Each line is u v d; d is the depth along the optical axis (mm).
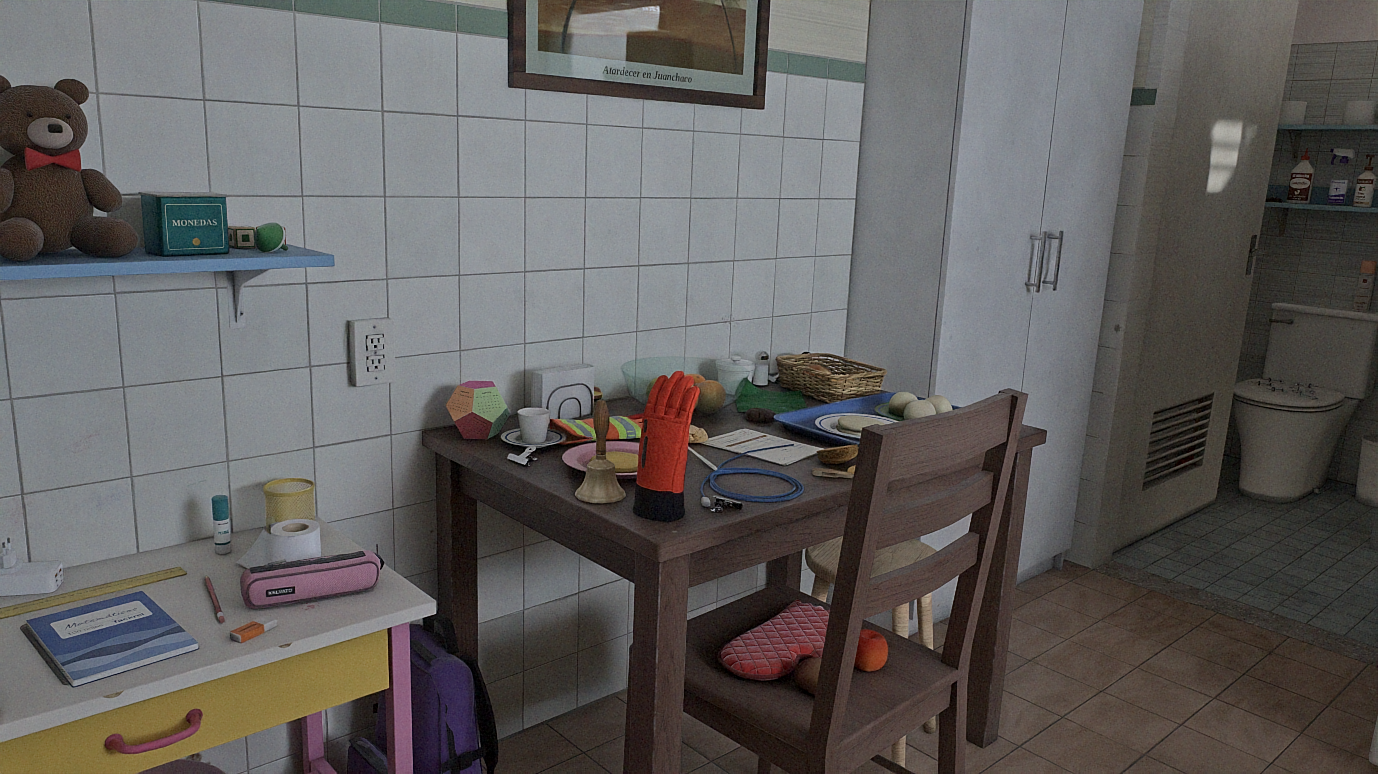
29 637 1361
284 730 1890
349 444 1866
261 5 1618
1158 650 2799
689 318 2381
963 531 2824
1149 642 2845
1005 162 2603
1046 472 3090
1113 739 2349
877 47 2593
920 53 2500
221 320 1671
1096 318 3114
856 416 2075
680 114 2242
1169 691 2579
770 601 1950
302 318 1761
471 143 1913
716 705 1607
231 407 1709
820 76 2520
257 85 1637
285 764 1905
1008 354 2801
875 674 1687
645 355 2311
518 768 2146
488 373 2038
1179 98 3145
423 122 1840
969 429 1470
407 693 1554
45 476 1542
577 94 2051
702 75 2257
